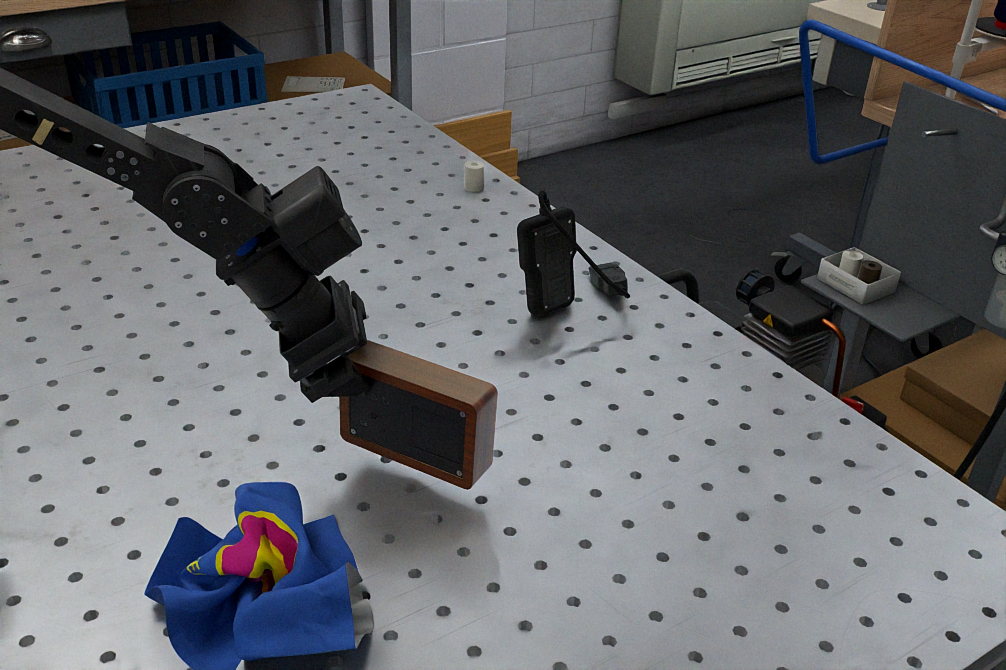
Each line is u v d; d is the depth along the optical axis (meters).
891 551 0.950
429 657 0.831
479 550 0.933
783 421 1.109
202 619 0.823
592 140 3.565
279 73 2.617
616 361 1.193
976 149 1.379
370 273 1.342
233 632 0.843
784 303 1.520
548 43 3.255
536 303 1.246
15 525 0.938
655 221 3.094
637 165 3.435
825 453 1.066
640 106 3.490
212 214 0.824
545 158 3.456
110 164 0.798
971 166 1.392
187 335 1.206
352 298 0.982
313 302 0.902
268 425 1.072
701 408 1.123
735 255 2.933
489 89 3.157
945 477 1.041
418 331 1.231
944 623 0.880
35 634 0.836
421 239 1.425
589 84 3.436
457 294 1.305
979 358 2.030
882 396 2.047
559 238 1.226
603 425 1.092
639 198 3.223
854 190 3.330
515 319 1.261
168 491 0.983
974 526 0.982
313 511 0.967
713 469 1.038
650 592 0.898
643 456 1.051
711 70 3.438
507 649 0.841
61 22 1.985
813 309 1.508
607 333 1.242
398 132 1.740
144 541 0.927
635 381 1.161
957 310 1.475
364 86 1.919
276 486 0.904
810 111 1.722
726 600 0.893
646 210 3.154
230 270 0.867
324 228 0.860
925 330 1.440
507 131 3.197
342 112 1.807
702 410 1.120
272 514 0.858
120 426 1.062
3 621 0.846
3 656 0.817
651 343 1.227
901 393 2.035
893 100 1.750
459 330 1.236
